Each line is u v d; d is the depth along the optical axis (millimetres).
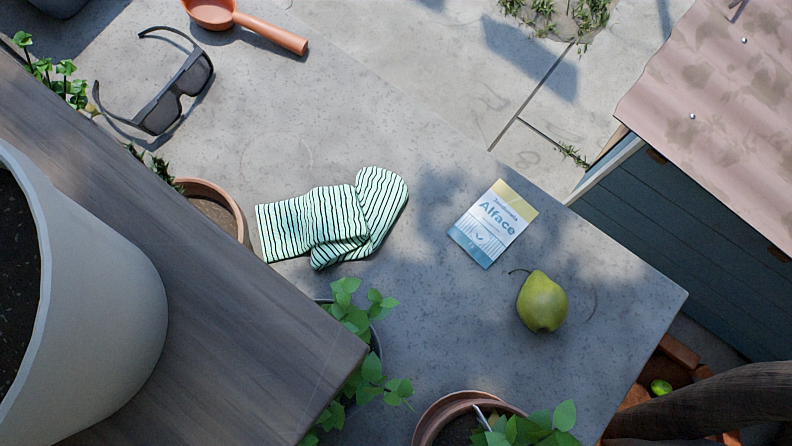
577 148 1694
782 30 994
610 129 1712
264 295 247
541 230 749
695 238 1137
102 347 175
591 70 1767
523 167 1675
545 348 707
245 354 240
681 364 1444
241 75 810
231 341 241
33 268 168
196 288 247
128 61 815
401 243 743
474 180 768
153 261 251
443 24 1809
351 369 239
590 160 1684
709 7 977
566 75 1762
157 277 241
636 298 724
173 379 237
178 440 230
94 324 166
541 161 1681
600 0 1793
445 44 1789
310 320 244
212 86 805
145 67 813
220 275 249
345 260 732
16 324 163
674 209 1099
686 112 931
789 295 1082
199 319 244
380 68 1765
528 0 1834
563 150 1697
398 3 1830
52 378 142
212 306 245
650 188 1094
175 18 836
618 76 1762
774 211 942
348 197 730
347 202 727
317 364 239
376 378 505
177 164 772
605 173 1158
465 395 676
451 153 778
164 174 514
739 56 977
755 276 1106
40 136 267
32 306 165
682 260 1252
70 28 830
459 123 1714
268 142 782
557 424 441
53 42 823
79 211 182
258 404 234
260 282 248
